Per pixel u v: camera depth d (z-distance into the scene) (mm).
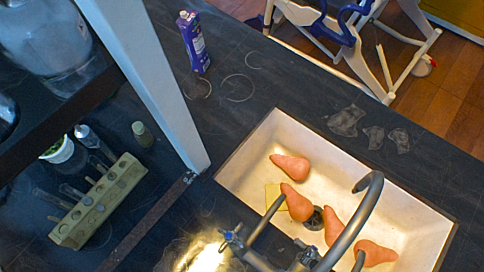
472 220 629
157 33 841
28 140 291
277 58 809
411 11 1540
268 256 594
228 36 840
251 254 514
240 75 782
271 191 847
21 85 349
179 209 631
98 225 606
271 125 823
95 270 574
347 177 789
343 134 713
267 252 597
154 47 302
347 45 1244
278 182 867
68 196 639
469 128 1654
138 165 620
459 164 684
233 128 715
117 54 291
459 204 644
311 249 442
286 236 611
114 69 330
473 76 1811
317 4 1301
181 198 641
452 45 1916
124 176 650
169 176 662
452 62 1856
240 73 785
